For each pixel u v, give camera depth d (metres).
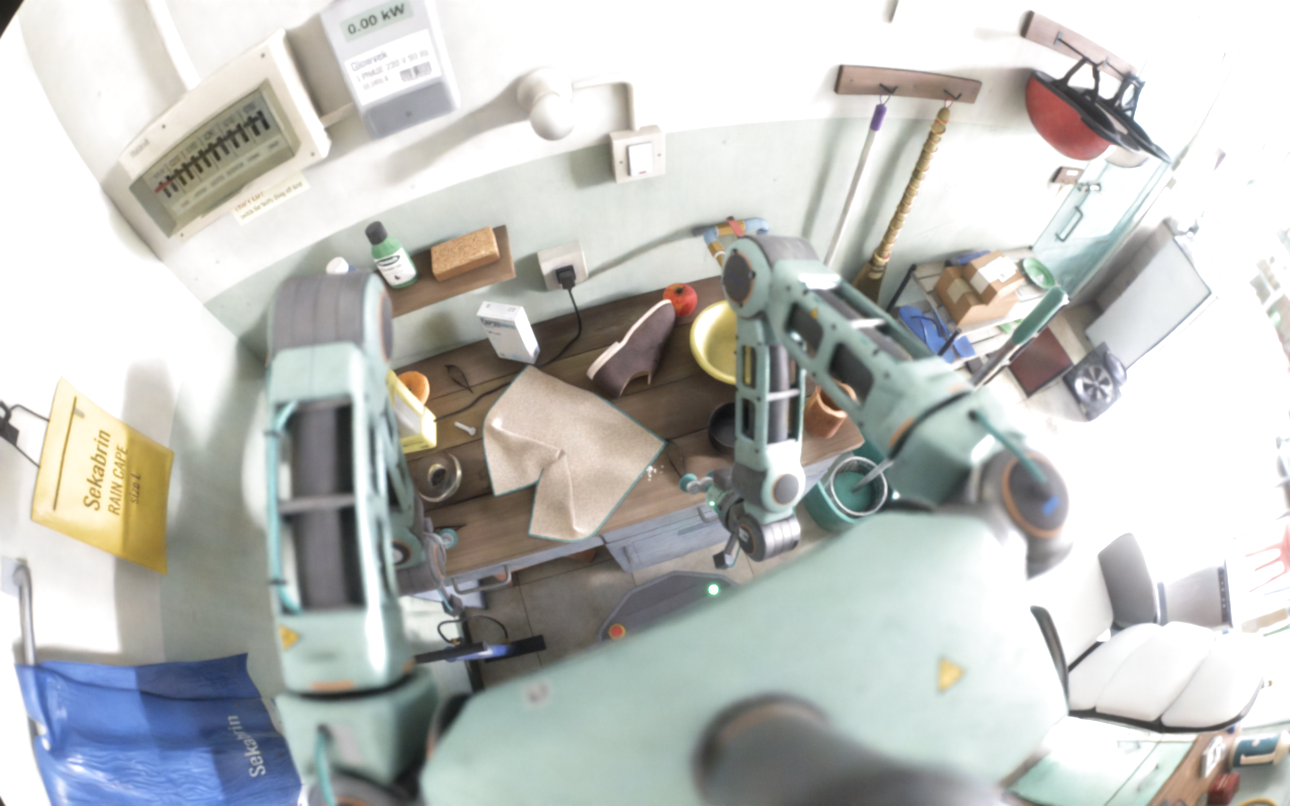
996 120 0.782
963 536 0.213
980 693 0.175
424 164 0.585
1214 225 1.208
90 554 0.237
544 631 1.483
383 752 0.185
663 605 1.291
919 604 0.198
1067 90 0.628
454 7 0.392
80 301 0.258
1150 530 1.531
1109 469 1.694
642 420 0.901
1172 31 0.402
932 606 0.197
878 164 0.864
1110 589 0.993
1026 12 0.496
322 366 0.264
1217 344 2.134
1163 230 1.480
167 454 0.404
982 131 0.812
